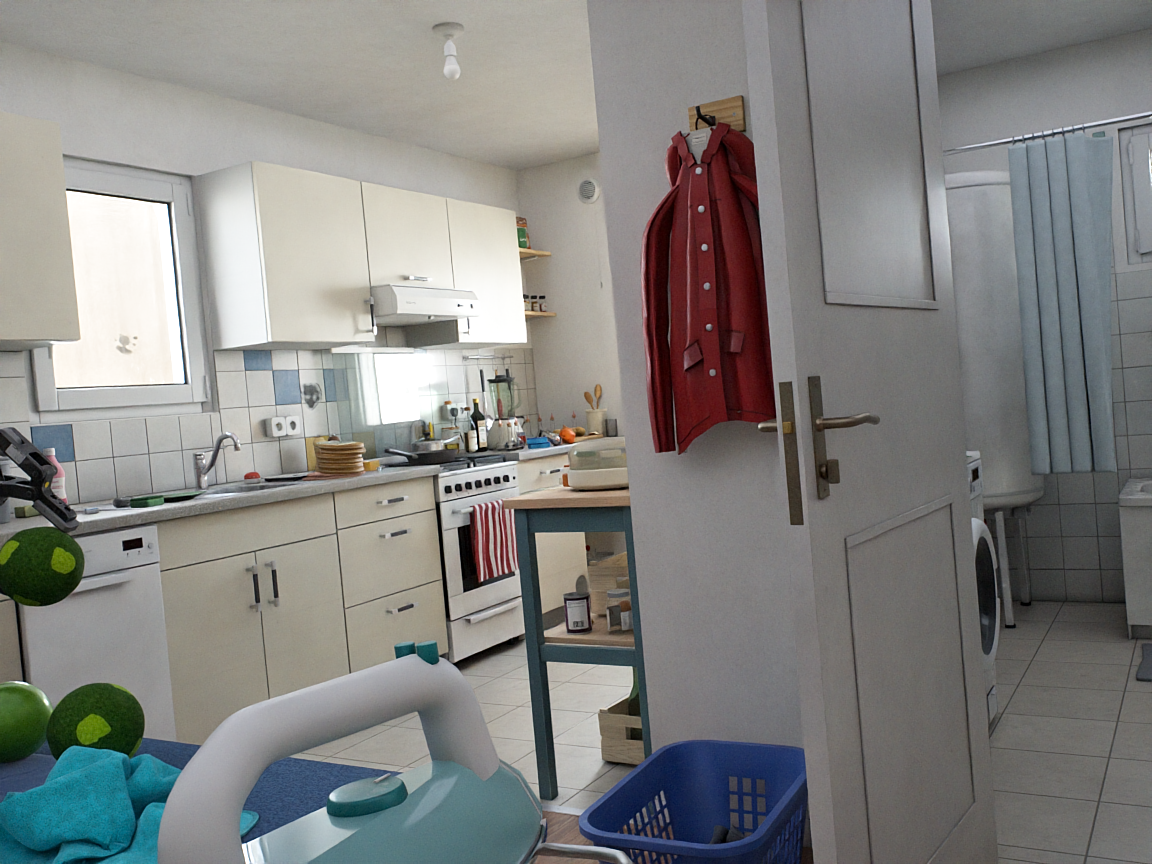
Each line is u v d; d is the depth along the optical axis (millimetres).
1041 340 4171
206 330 4269
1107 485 4757
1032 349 4172
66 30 3538
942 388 2185
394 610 4166
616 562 3369
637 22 2642
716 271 2466
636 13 2642
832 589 1666
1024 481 4480
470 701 609
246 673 3571
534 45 4093
